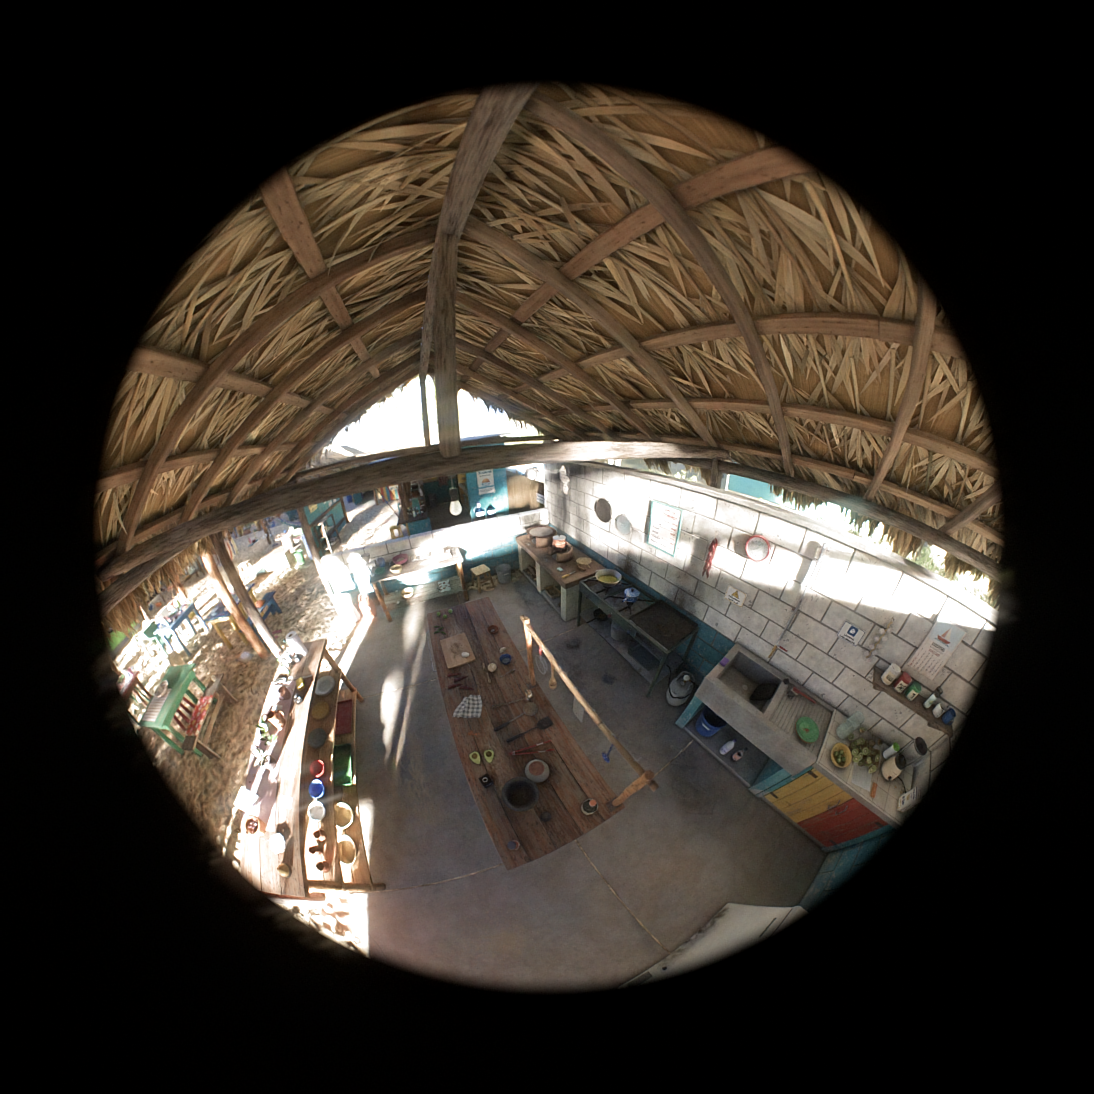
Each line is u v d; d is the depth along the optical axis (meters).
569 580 3.250
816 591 1.175
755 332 0.609
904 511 0.645
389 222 0.406
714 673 1.584
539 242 0.681
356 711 1.931
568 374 1.997
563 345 1.598
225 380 0.406
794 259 0.254
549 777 1.052
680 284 0.657
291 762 0.680
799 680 1.256
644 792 1.364
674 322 0.920
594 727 2.031
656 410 1.955
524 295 1.122
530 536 4.447
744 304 0.530
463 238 0.676
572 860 0.894
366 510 9.511
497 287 1.056
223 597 1.587
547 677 2.638
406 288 0.961
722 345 0.884
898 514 0.636
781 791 0.819
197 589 3.033
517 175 0.318
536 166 0.269
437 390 0.790
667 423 2.105
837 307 0.282
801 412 0.859
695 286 0.621
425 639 3.127
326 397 1.430
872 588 0.776
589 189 0.349
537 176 0.319
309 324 0.674
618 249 0.602
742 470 1.721
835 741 0.689
